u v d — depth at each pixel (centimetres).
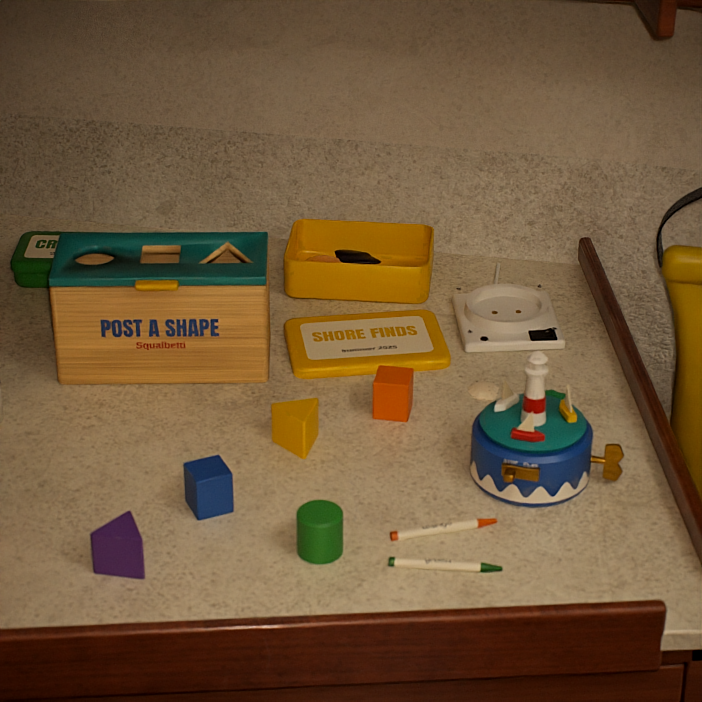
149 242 168.8
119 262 165.2
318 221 189.0
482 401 166.1
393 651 135.9
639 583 142.4
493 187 189.8
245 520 149.5
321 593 141.1
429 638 135.5
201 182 195.2
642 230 187.7
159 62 191.8
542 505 151.1
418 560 143.6
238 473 155.6
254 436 160.7
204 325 165.2
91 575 142.9
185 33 190.2
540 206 189.4
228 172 194.3
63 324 164.8
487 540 147.3
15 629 133.1
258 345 166.4
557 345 173.9
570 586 142.0
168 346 166.2
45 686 135.0
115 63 192.7
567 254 190.1
